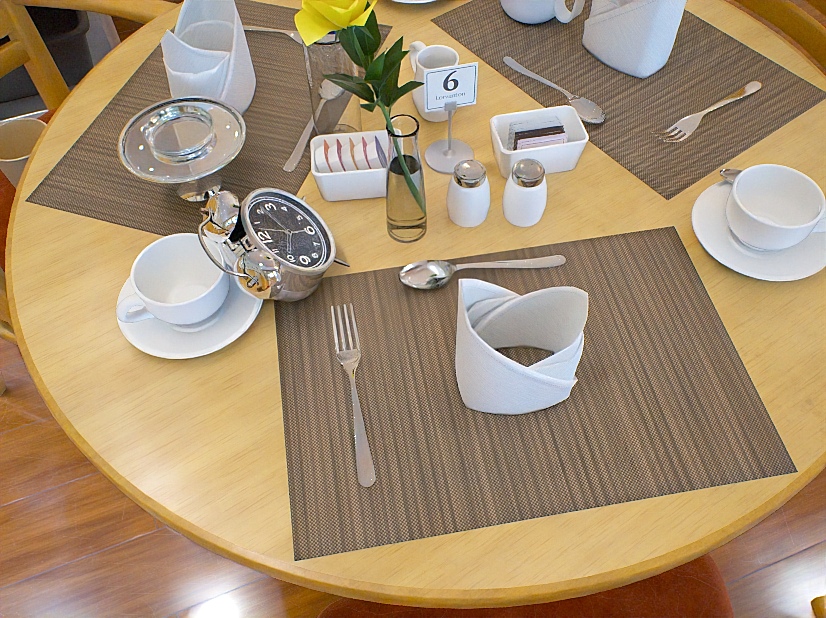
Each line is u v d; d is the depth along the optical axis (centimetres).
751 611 130.6
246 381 75.1
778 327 77.7
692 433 70.9
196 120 85.5
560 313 70.3
